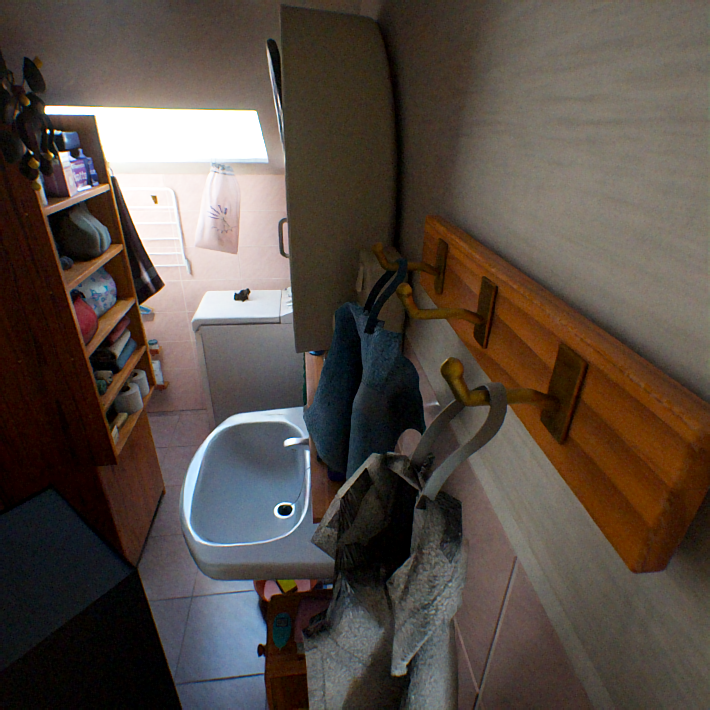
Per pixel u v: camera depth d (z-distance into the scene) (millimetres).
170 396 3003
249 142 2190
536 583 317
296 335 810
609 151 233
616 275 232
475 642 436
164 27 1086
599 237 243
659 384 181
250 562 1084
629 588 231
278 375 2512
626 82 219
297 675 1199
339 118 643
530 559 330
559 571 296
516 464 351
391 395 513
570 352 226
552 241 289
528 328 272
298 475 1533
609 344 212
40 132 1147
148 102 1500
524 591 329
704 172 179
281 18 680
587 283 255
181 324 2776
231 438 1547
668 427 170
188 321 2774
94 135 1588
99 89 1398
